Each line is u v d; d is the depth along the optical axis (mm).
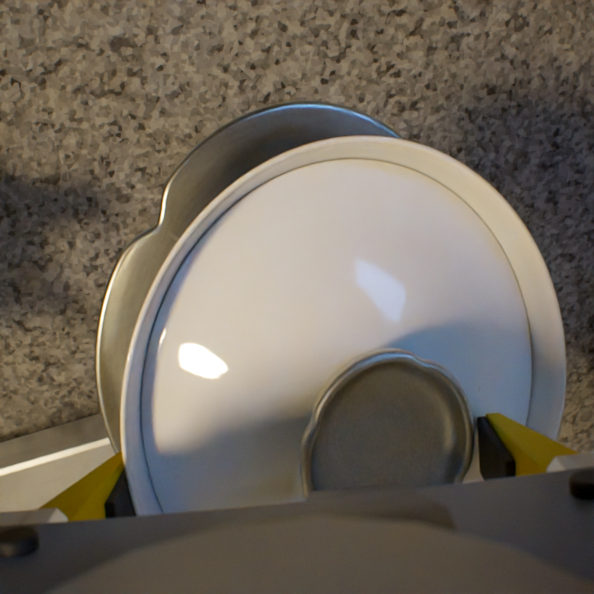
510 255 221
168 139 345
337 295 201
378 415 196
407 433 199
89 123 335
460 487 135
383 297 203
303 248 202
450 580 57
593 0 348
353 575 56
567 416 476
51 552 126
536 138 378
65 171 343
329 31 335
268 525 64
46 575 119
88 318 381
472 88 359
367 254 204
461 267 213
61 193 348
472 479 222
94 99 330
